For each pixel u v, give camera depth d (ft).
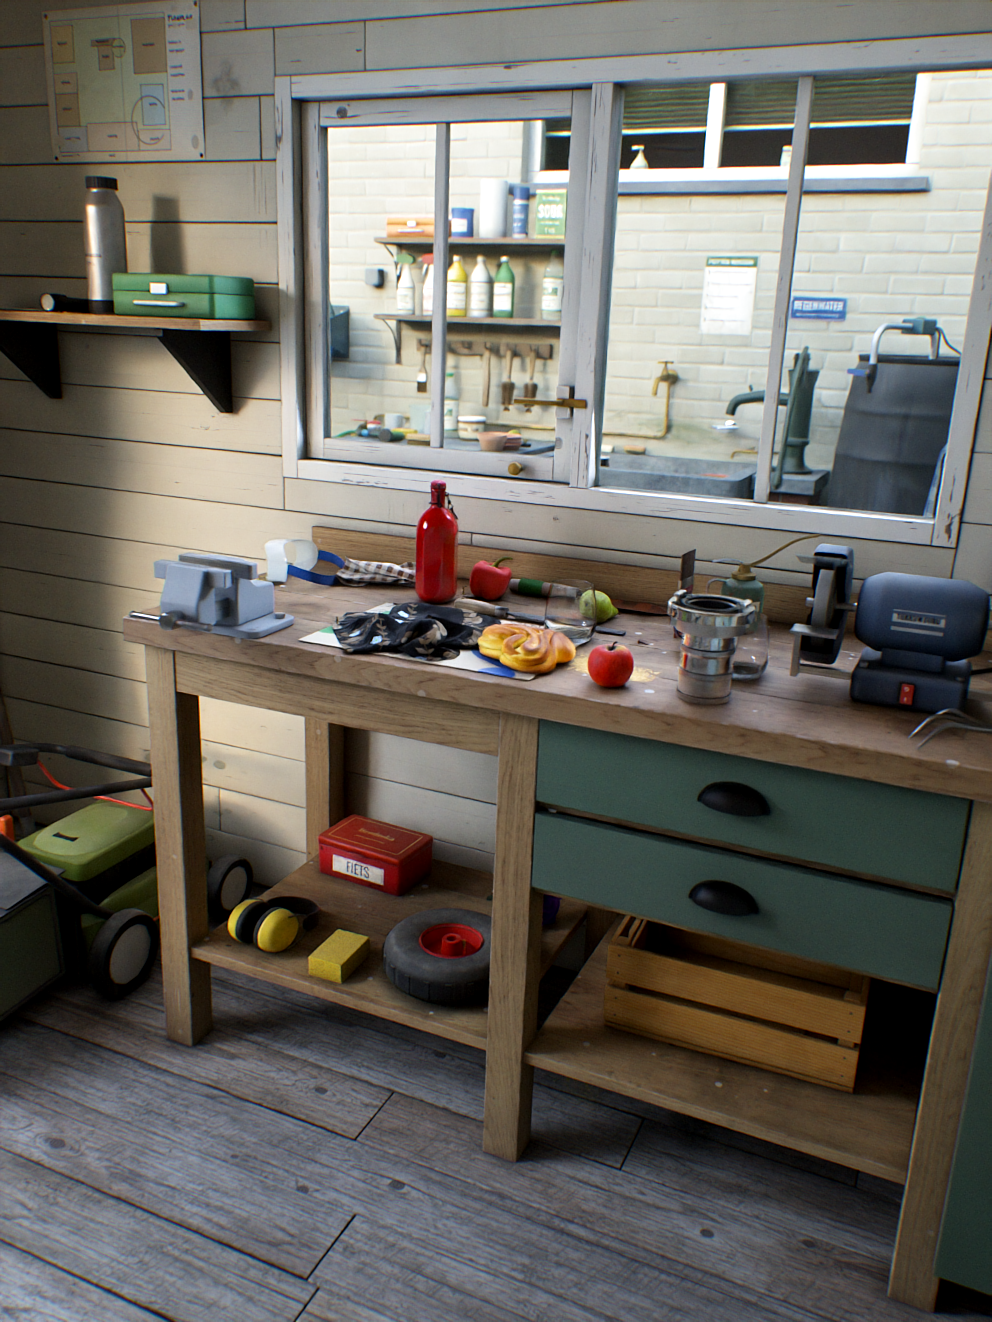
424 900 7.760
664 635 6.479
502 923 6.014
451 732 5.852
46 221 8.504
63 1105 6.729
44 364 8.641
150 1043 7.318
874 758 4.846
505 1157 6.421
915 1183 5.391
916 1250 5.480
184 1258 5.687
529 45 6.677
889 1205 6.202
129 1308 5.400
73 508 9.110
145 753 9.475
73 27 7.952
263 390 8.066
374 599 7.049
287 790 8.928
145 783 7.785
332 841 7.945
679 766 5.343
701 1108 5.819
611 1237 5.915
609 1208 6.101
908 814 4.944
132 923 7.728
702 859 5.417
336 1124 6.649
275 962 6.962
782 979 6.913
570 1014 6.551
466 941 6.986
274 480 8.226
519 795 5.765
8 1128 6.531
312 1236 5.845
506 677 5.618
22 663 9.817
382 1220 5.966
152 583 8.964
